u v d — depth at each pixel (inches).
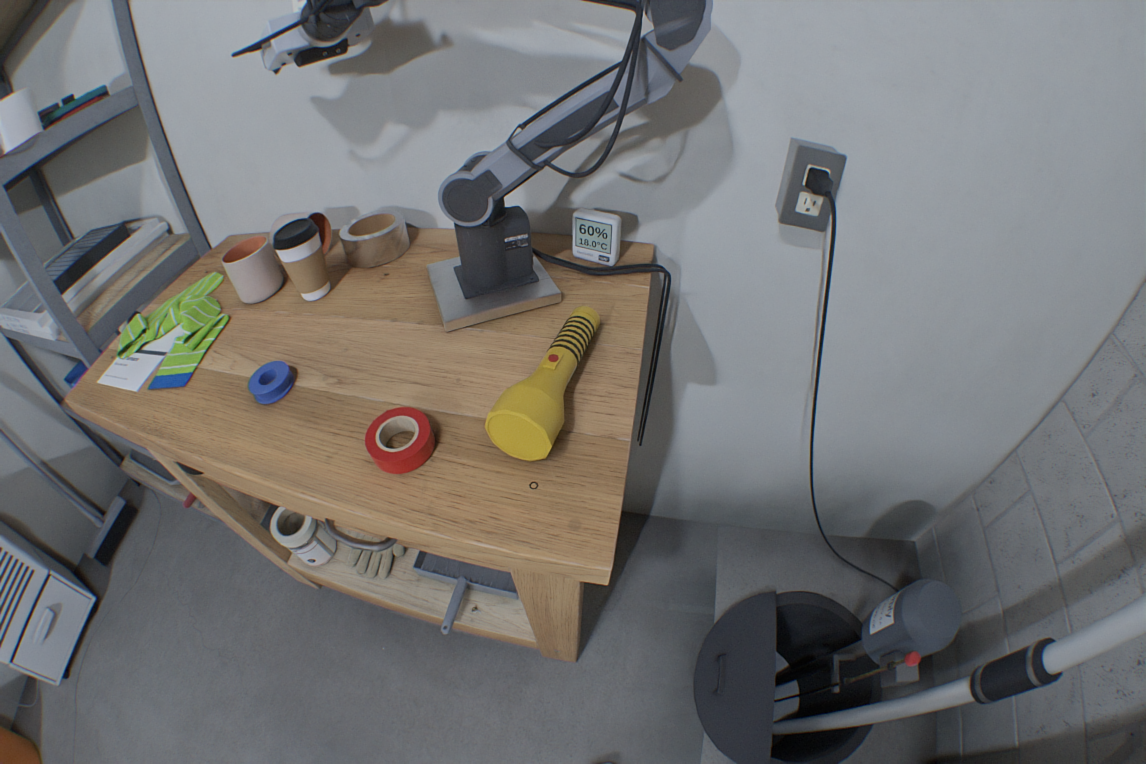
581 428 16.14
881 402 30.81
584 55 18.46
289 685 35.20
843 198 20.78
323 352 19.21
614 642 40.43
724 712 34.39
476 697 36.48
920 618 23.82
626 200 24.22
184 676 33.25
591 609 42.88
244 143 24.15
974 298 22.15
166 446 15.31
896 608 26.36
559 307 21.07
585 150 22.42
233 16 16.87
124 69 18.51
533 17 17.27
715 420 36.34
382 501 14.02
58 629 27.92
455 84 20.49
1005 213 17.49
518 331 19.88
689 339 30.77
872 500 40.53
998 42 11.16
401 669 37.91
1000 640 25.74
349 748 31.68
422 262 24.35
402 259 24.72
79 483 41.11
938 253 21.04
